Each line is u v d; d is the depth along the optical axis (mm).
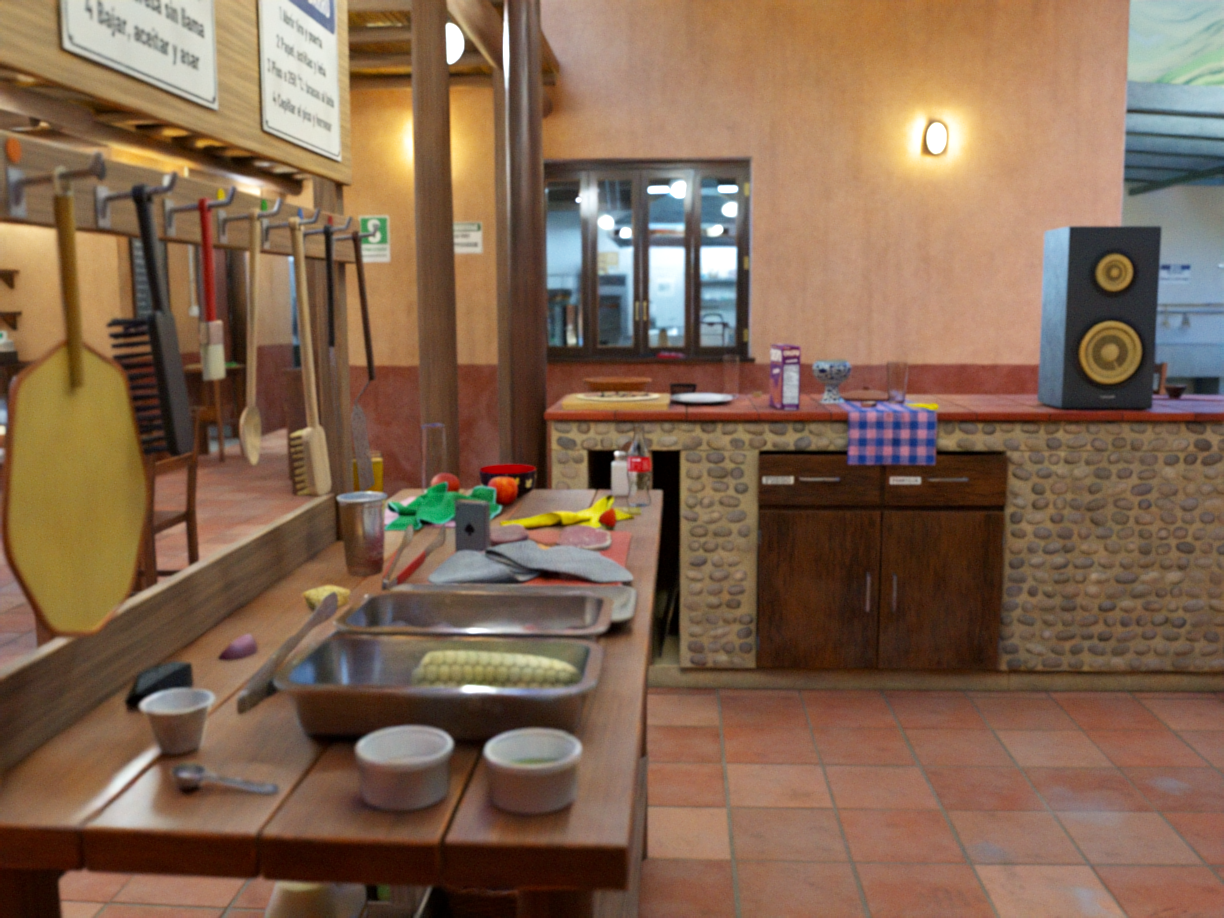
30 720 1056
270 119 1576
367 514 1743
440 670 1150
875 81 6891
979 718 3463
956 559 3608
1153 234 3500
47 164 1009
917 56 6855
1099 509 3579
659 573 4310
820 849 2638
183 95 1295
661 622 4270
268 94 1567
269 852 896
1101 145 6861
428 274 3858
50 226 1019
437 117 3790
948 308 7055
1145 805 2839
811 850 2634
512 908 1780
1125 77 6797
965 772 3064
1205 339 11718
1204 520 3559
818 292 7090
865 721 3451
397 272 7231
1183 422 3526
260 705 1190
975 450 3579
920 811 2829
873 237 7022
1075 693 3674
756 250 7077
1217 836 2663
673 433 3628
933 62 6854
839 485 3603
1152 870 2508
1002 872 2516
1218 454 3530
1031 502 3590
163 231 1244
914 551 3613
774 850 2636
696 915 2355
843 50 6877
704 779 3038
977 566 3607
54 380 947
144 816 927
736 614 3699
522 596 1399
